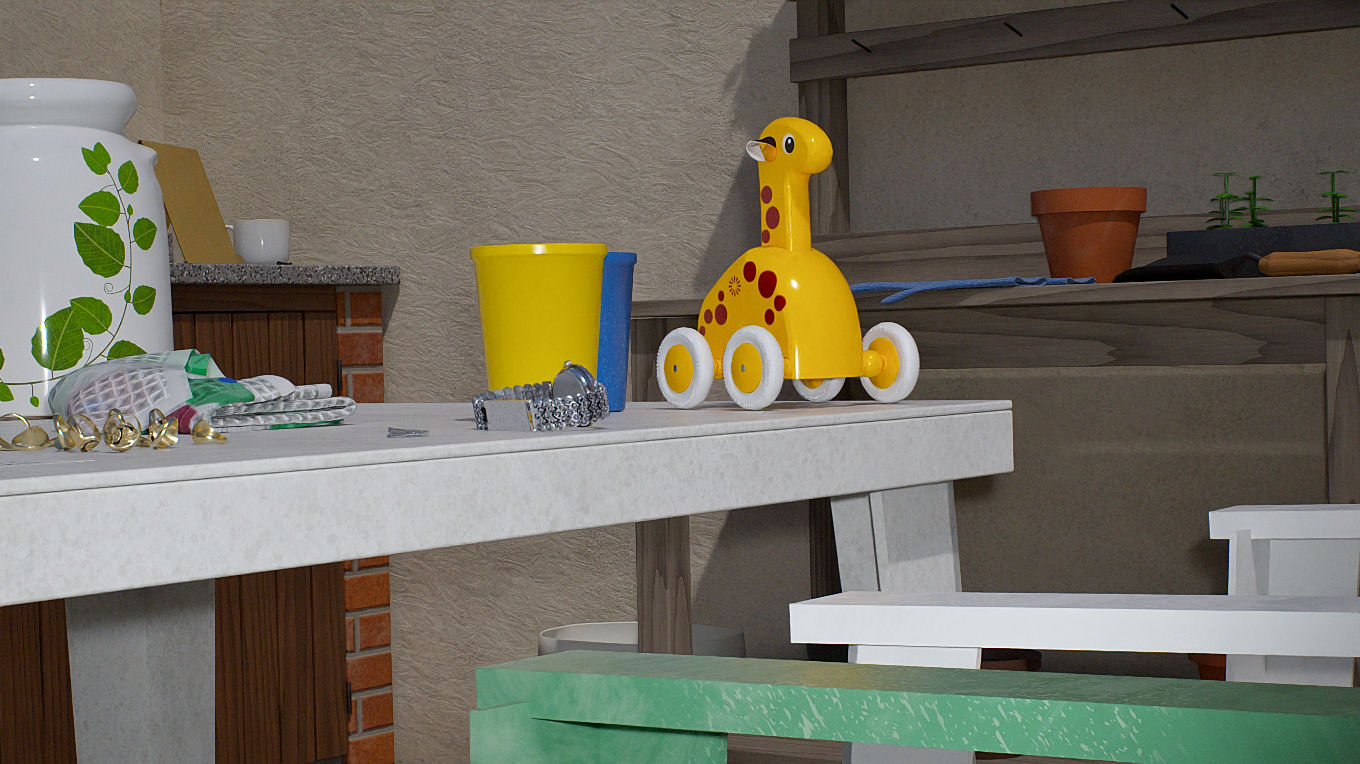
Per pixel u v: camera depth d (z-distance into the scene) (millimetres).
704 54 3390
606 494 1099
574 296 1238
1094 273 2784
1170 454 2982
